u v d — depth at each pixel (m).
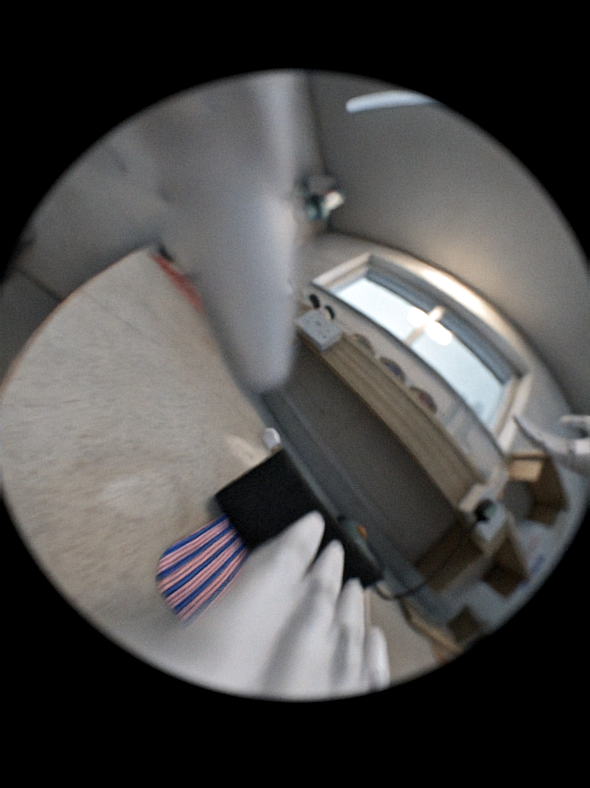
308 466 0.489
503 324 0.486
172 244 0.687
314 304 0.691
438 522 0.318
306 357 0.683
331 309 0.587
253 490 0.110
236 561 0.075
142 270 0.230
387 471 0.443
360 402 0.554
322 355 0.442
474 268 0.518
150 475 0.077
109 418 0.069
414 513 0.361
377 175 0.500
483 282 0.519
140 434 0.089
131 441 0.078
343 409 0.559
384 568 0.254
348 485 0.455
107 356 0.088
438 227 0.529
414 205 0.528
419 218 0.580
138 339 0.143
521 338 0.418
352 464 0.480
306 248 1.144
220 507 0.112
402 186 0.466
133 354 0.124
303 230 1.157
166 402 0.141
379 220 0.821
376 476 0.446
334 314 0.599
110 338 0.097
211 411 0.219
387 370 0.379
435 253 0.687
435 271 0.743
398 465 0.441
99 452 0.050
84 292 0.068
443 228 0.508
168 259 0.531
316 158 0.562
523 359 0.386
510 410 0.408
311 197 0.393
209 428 0.187
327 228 1.243
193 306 0.536
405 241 0.806
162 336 0.205
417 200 0.484
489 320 0.523
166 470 0.092
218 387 0.302
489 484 0.239
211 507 0.104
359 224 0.985
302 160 0.558
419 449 0.291
